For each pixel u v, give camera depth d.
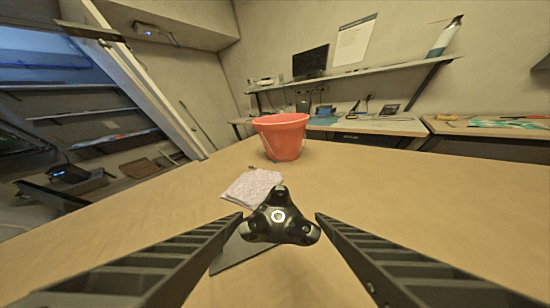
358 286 0.204
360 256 0.055
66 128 1.406
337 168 0.507
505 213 0.280
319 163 0.557
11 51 1.072
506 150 0.856
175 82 1.417
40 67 1.184
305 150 0.695
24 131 1.227
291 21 1.012
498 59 0.660
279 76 1.235
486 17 0.607
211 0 1.031
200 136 1.874
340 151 0.638
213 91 1.774
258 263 0.247
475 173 0.399
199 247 0.059
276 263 0.244
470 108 0.818
